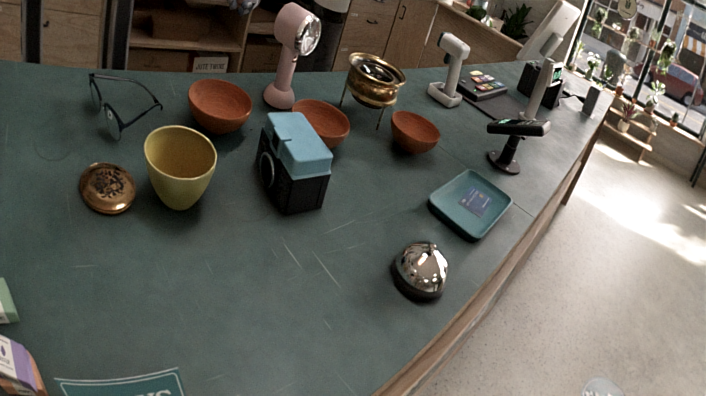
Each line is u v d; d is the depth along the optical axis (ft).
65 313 0.533
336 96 2.947
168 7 6.325
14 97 1.058
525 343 4.218
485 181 2.480
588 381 3.558
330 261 1.411
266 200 1.583
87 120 1.341
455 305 1.405
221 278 1.083
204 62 6.680
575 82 7.900
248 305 1.037
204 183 1.264
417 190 2.179
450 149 2.861
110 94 1.609
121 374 0.516
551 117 4.698
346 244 1.545
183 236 1.156
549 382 3.549
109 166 1.174
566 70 9.009
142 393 0.420
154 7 6.016
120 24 3.343
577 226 7.780
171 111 1.802
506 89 4.787
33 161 0.906
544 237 7.021
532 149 3.449
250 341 0.908
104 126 1.389
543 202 2.538
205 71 6.752
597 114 5.824
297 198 1.568
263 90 2.522
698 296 5.585
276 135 1.627
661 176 12.980
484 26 10.618
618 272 6.309
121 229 0.997
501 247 1.902
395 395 1.410
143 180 1.277
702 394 2.727
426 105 3.531
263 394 0.748
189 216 1.261
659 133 14.891
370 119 2.822
